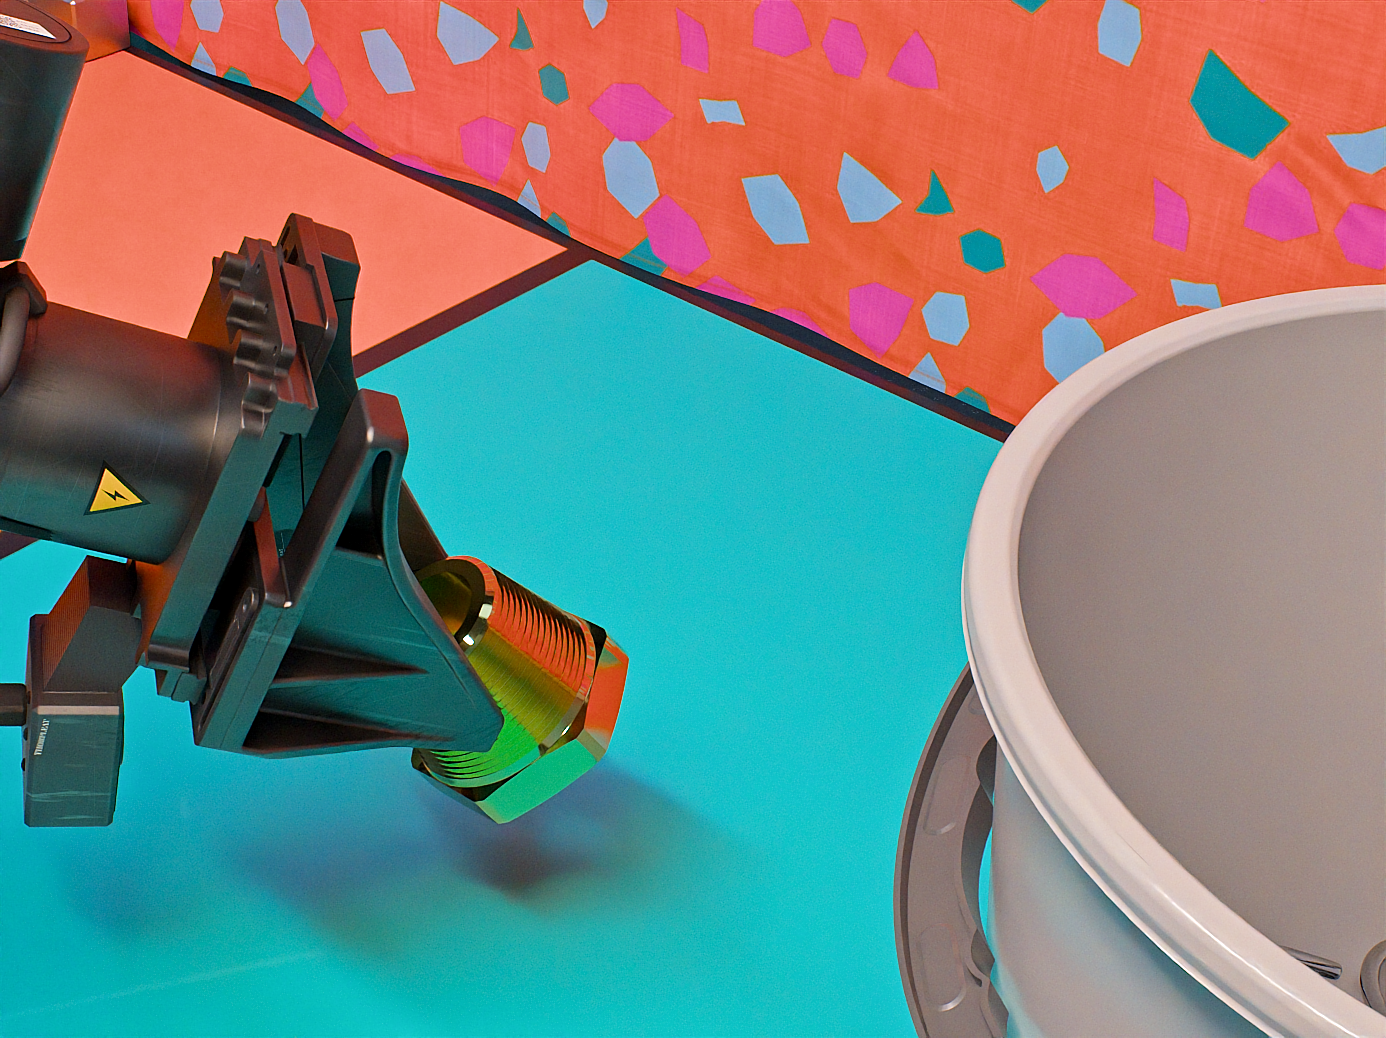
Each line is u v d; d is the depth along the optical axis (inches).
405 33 41.32
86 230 39.79
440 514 33.08
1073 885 15.12
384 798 27.81
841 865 27.33
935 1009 17.01
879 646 31.07
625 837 27.50
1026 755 14.61
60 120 19.38
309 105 44.52
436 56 41.22
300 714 22.13
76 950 25.34
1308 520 21.10
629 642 30.78
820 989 25.58
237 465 20.14
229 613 21.53
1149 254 33.16
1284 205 31.53
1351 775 22.83
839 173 36.52
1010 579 16.07
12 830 26.90
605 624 31.09
